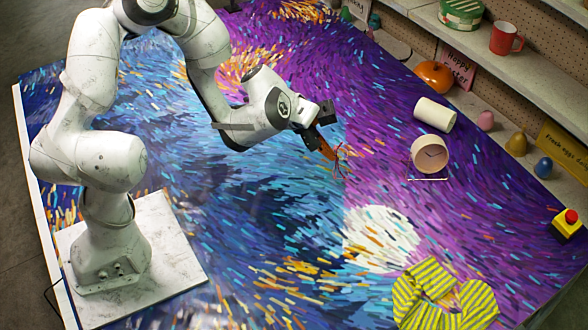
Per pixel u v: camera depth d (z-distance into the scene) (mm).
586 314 1817
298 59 1793
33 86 1703
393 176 1393
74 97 897
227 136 1195
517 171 1407
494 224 1270
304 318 1090
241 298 1125
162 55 1818
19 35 3401
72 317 1074
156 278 1144
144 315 1086
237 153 1454
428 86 1690
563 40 1543
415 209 1309
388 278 1162
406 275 1162
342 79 1709
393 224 1275
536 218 1281
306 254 1211
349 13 2369
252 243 1233
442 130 1497
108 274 1110
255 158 1440
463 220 1282
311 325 1078
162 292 1118
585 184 1656
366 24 2417
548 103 1456
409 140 1497
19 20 3579
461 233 1252
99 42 907
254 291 1138
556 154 1743
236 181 1378
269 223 1277
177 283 1137
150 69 1755
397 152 1460
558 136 1713
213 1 3630
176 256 1190
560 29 1535
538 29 1621
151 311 1094
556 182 1680
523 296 1112
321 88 1672
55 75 1747
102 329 1055
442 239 1239
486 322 1054
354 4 2449
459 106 1974
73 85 897
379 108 1601
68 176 910
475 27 1737
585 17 1198
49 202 1316
